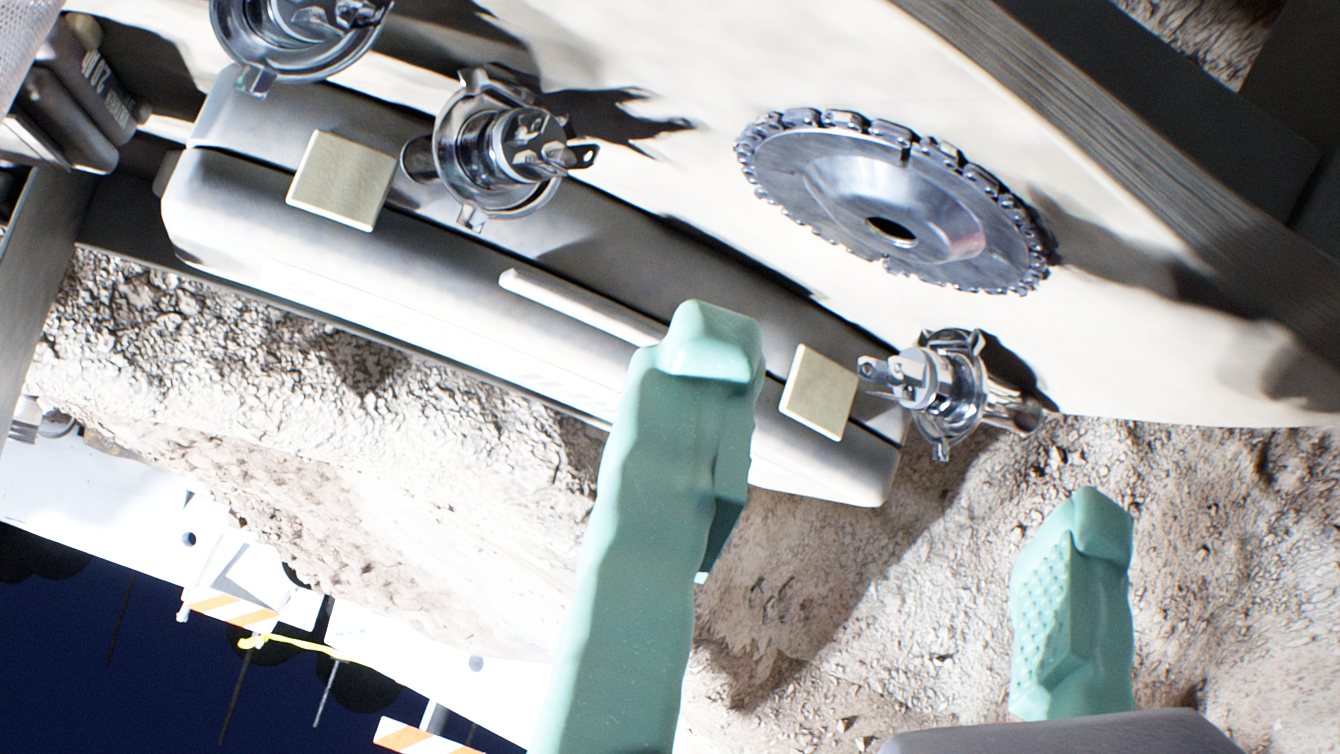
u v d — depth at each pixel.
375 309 0.359
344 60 0.200
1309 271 0.152
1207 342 0.174
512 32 0.213
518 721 5.424
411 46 0.241
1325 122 0.166
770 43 0.167
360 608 6.152
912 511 1.091
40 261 0.469
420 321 0.351
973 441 1.038
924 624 1.136
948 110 0.154
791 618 1.106
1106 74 0.152
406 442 0.699
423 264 0.308
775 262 0.313
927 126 0.167
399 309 0.340
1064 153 0.142
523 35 0.213
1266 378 0.173
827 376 0.335
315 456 0.722
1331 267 0.153
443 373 0.673
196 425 0.695
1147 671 1.208
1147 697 1.240
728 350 0.148
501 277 0.310
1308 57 0.174
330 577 4.143
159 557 6.466
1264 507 1.050
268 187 0.294
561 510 0.688
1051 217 0.171
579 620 0.129
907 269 0.249
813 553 1.083
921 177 0.189
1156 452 1.011
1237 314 0.156
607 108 0.242
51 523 6.441
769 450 0.347
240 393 0.661
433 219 0.306
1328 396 0.167
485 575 2.731
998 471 1.057
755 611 1.030
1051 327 0.233
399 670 5.959
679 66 0.198
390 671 6.004
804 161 0.215
